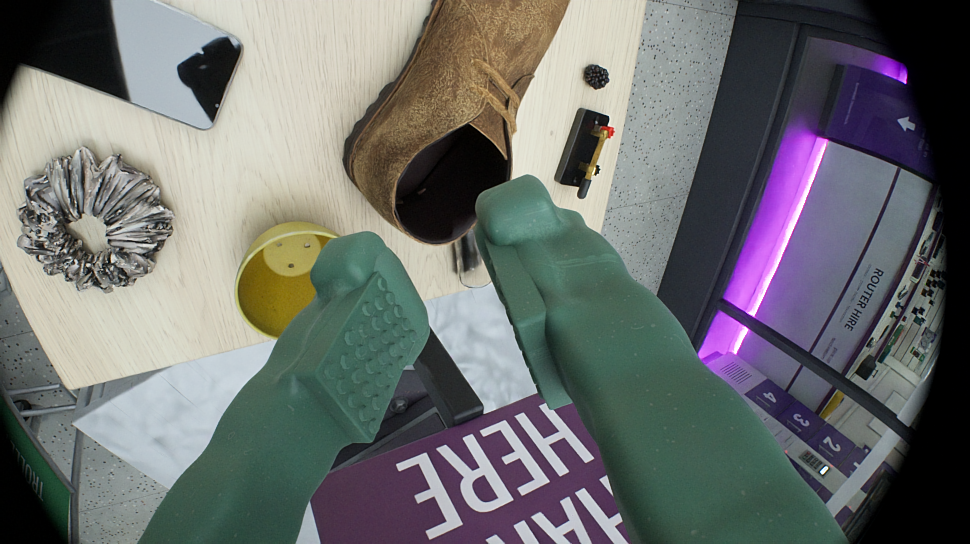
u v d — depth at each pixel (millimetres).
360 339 84
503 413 285
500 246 83
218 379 460
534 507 228
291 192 352
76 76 236
